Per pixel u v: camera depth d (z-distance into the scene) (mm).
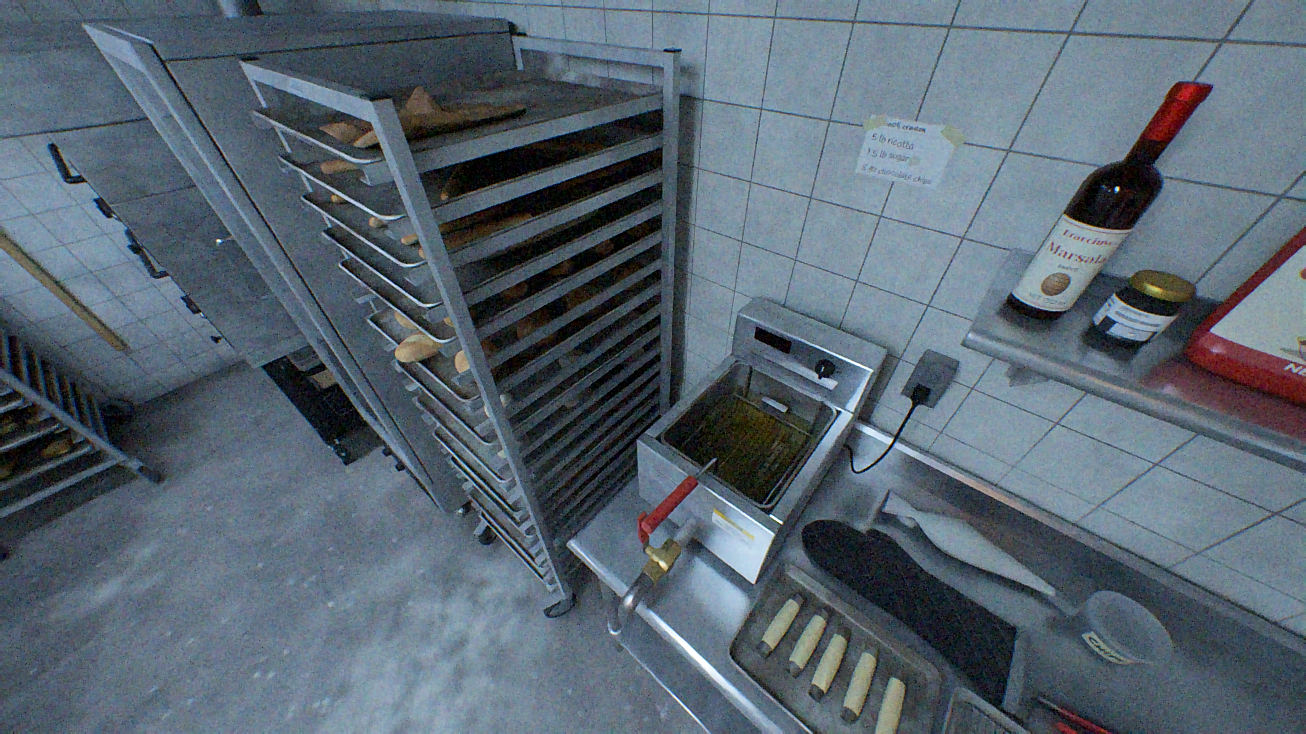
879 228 870
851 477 1110
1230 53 513
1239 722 746
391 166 560
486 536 1815
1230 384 546
